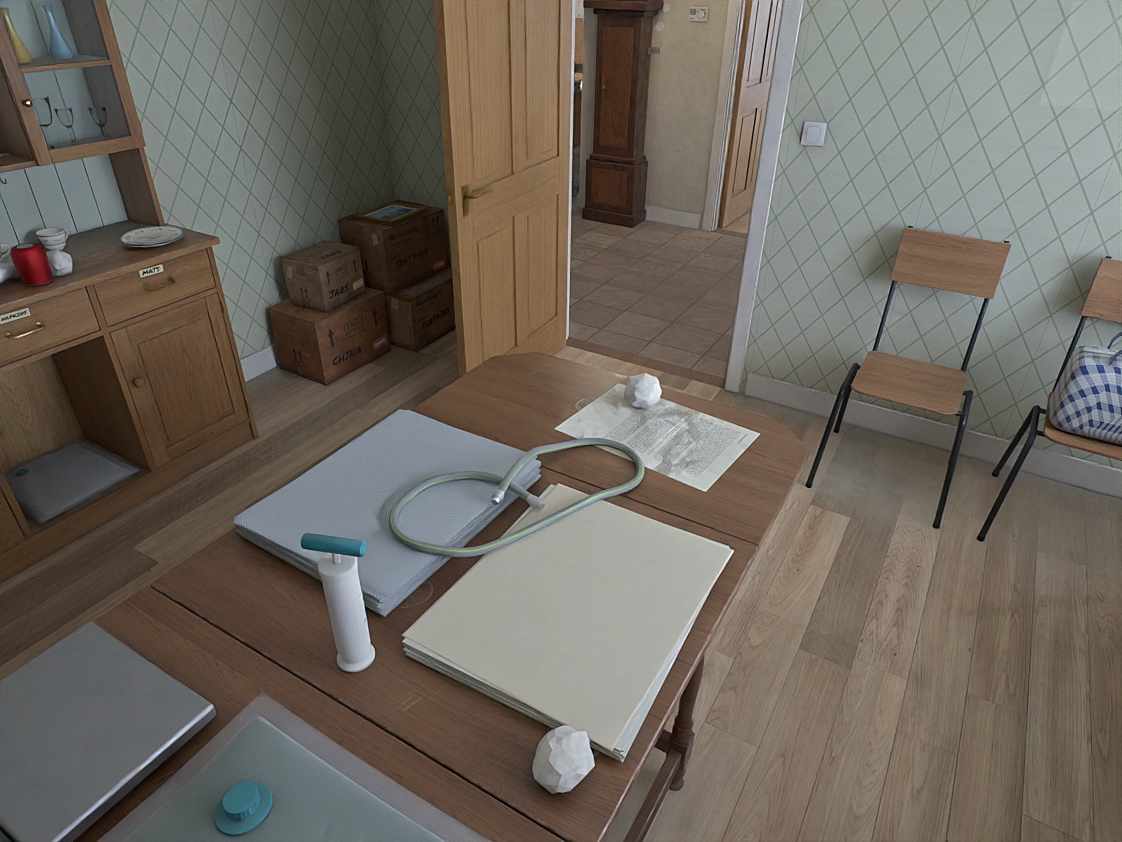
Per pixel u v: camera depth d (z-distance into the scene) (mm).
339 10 3412
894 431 3178
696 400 1955
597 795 1021
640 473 1639
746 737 1938
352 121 3663
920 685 2086
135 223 2778
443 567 1401
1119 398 2253
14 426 2667
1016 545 2598
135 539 2569
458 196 2699
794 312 3183
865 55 2616
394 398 3419
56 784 982
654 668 1172
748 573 2461
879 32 2564
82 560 2476
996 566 2505
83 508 2541
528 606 1281
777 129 2866
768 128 2881
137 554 2504
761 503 1581
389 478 1561
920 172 2694
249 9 3030
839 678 2102
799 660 2155
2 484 2286
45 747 1028
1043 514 2747
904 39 2536
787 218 3016
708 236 5521
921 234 2706
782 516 2719
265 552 1431
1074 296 2621
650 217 5814
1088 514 2750
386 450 1650
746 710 2008
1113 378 2241
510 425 1835
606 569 1362
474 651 1196
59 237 2489
